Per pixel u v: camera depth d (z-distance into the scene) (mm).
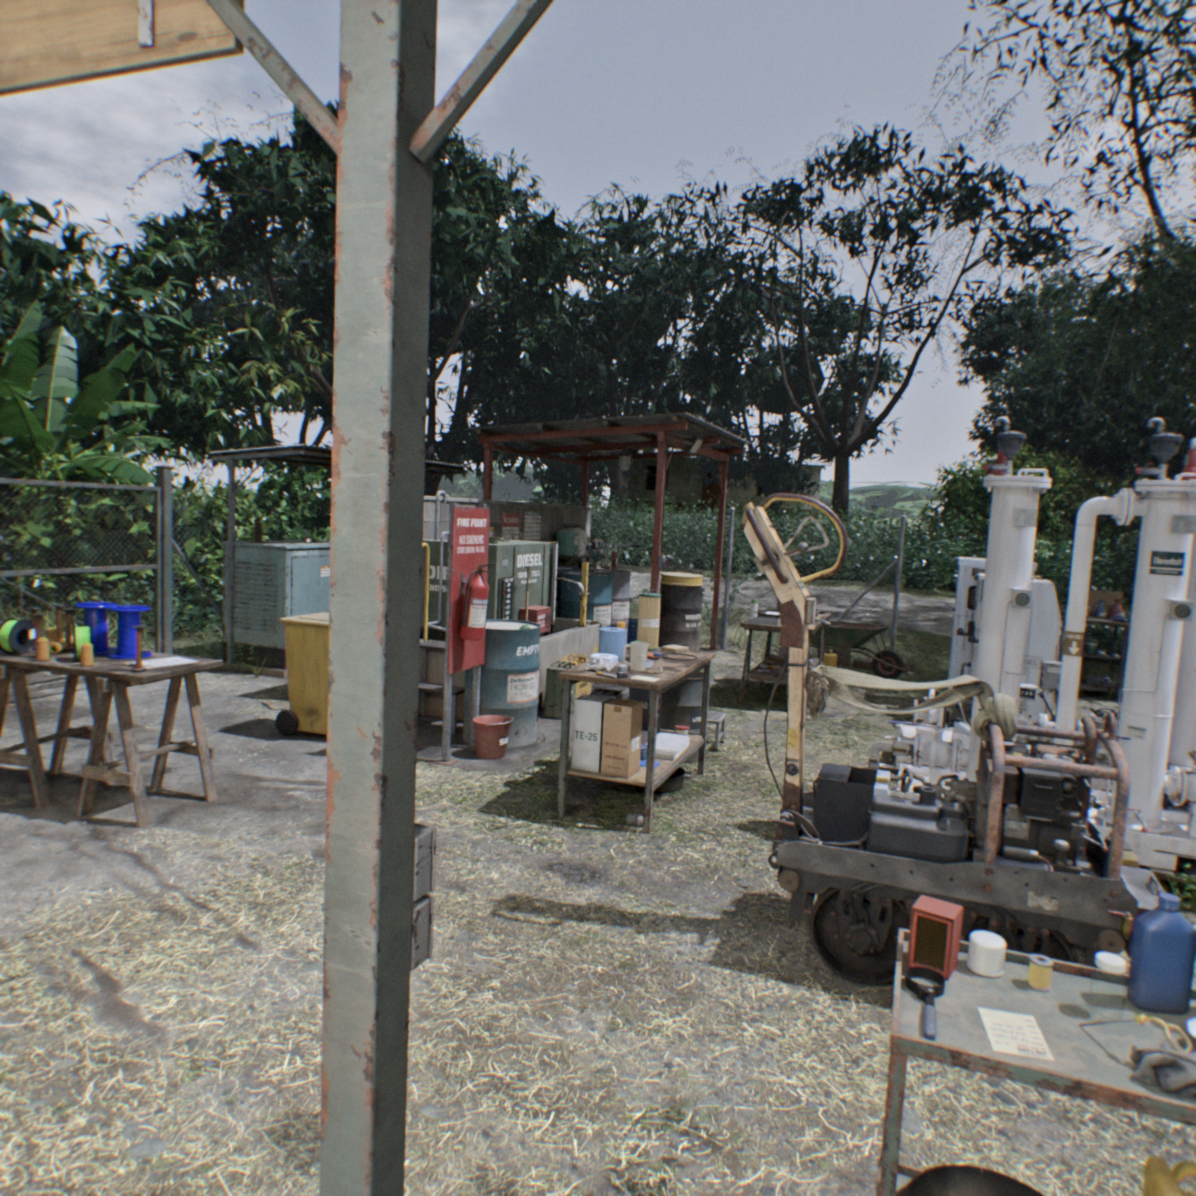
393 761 1040
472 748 6266
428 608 7533
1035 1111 2648
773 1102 2630
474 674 6230
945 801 3345
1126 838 4347
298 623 6245
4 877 3877
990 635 4659
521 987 3194
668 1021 3025
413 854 1100
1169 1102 1456
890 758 6603
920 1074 2800
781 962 3468
